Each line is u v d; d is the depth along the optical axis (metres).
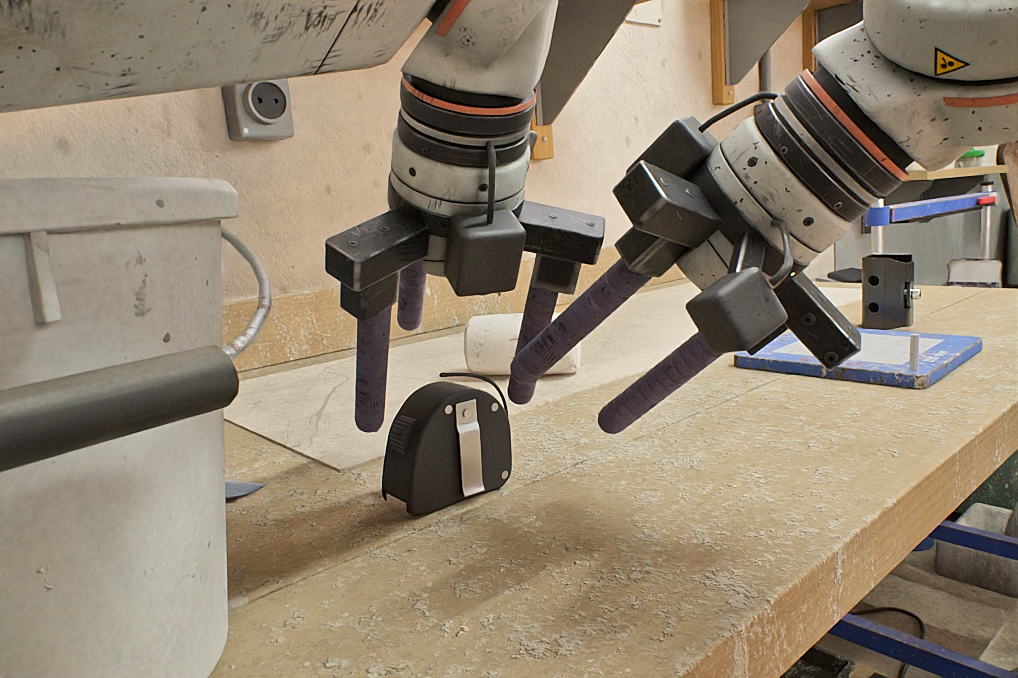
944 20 0.250
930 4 0.252
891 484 0.409
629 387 0.396
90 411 0.184
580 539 0.371
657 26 1.348
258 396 0.710
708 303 0.265
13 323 0.192
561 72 1.090
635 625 0.294
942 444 0.462
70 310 0.203
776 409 0.559
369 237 0.340
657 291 1.237
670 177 0.304
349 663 0.283
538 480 0.456
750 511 0.388
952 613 1.709
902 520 0.398
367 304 0.352
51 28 0.172
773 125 0.306
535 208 0.385
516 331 0.689
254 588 0.345
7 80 0.180
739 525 0.373
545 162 1.186
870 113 0.279
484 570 0.347
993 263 1.546
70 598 0.216
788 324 0.341
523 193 0.379
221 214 0.251
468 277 0.347
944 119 0.281
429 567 0.354
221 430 0.283
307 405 0.663
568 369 0.691
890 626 1.679
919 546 1.999
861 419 0.521
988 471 0.500
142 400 0.194
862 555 0.364
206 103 0.827
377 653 0.288
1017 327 0.776
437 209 0.349
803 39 1.701
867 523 0.367
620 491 0.427
